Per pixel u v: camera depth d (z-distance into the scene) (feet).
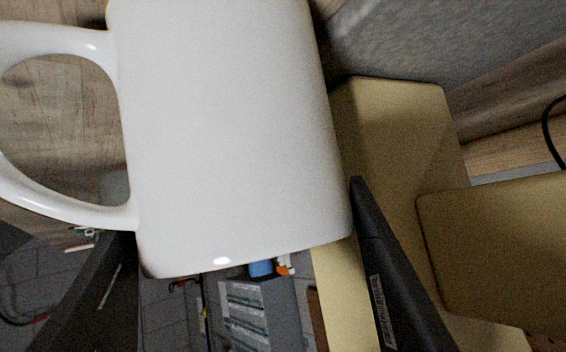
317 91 0.363
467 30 0.534
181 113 0.302
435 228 0.549
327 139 0.354
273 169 0.298
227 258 0.280
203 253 0.282
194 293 8.290
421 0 0.427
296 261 4.131
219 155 0.292
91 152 0.882
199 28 0.312
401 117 0.633
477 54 0.639
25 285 7.628
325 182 0.328
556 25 0.600
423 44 0.549
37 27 0.336
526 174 1.949
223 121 0.297
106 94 0.587
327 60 0.533
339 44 0.491
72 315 0.272
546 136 1.359
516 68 0.892
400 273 0.271
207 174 0.290
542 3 0.514
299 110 0.329
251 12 0.326
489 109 1.313
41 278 7.760
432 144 0.664
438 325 0.233
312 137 0.332
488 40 0.589
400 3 0.423
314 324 3.742
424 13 0.458
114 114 0.675
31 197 0.299
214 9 0.316
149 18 0.323
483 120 1.514
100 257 0.319
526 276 0.447
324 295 0.704
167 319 8.806
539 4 0.514
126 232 0.371
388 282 0.301
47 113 0.622
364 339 0.610
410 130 0.638
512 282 0.461
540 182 0.426
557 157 1.348
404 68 0.631
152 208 0.309
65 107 0.610
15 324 7.325
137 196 0.329
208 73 0.305
